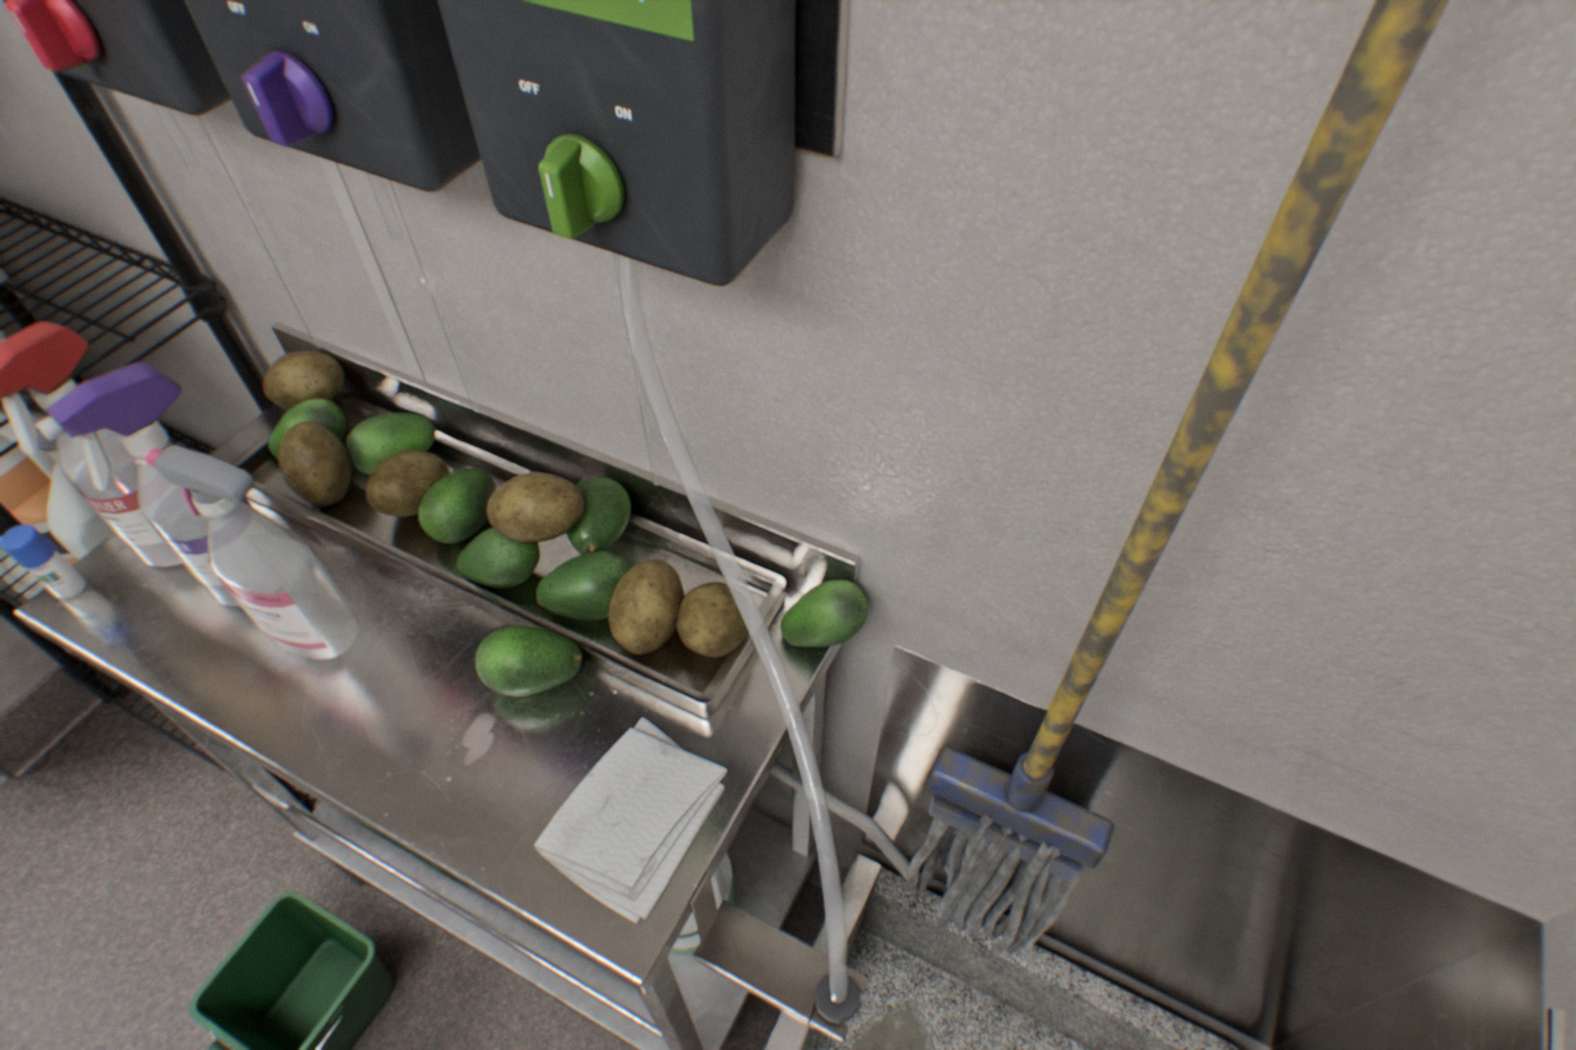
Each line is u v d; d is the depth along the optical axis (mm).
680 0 457
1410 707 720
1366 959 1008
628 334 847
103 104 989
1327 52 446
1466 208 465
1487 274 481
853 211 638
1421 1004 963
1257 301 459
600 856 811
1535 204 450
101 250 1211
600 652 921
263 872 1699
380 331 1053
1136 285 578
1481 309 495
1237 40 460
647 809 838
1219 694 815
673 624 918
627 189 564
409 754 885
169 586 1009
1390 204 480
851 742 1234
